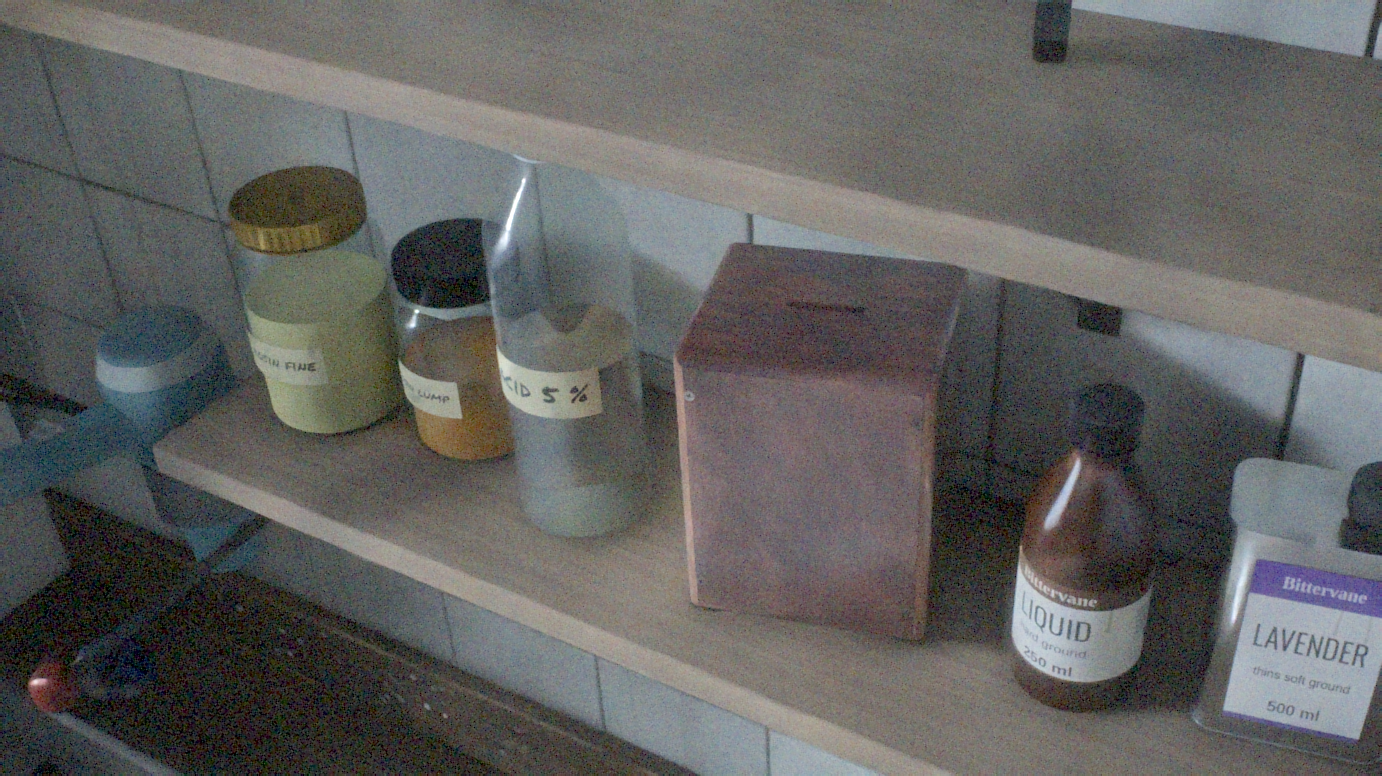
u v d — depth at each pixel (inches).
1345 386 29.29
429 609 51.09
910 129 24.40
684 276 36.81
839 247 33.89
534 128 25.60
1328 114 24.16
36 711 52.91
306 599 55.13
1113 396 27.03
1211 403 31.05
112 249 49.41
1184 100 24.78
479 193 39.01
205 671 57.23
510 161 37.82
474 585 34.02
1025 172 23.09
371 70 27.18
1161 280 20.98
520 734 50.78
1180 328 30.50
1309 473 27.55
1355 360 20.11
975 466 35.24
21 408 58.80
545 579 33.76
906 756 29.36
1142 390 31.74
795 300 30.10
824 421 28.67
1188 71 25.64
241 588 55.62
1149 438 32.29
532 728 50.17
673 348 38.34
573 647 47.87
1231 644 28.00
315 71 27.68
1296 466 27.72
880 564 30.39
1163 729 29.56
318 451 37.84
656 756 48.42
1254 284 20.35
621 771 48.73
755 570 31.39
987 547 33.94
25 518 59.54
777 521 30.45
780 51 27.04
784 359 28.48
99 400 55.25
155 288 49.31
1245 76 25.39
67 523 60.28
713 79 26.23
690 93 25.83
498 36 28.14
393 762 53.29
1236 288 20.45
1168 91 25.07
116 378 41.44
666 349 38.49
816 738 30.51
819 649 31.68
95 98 45.47
